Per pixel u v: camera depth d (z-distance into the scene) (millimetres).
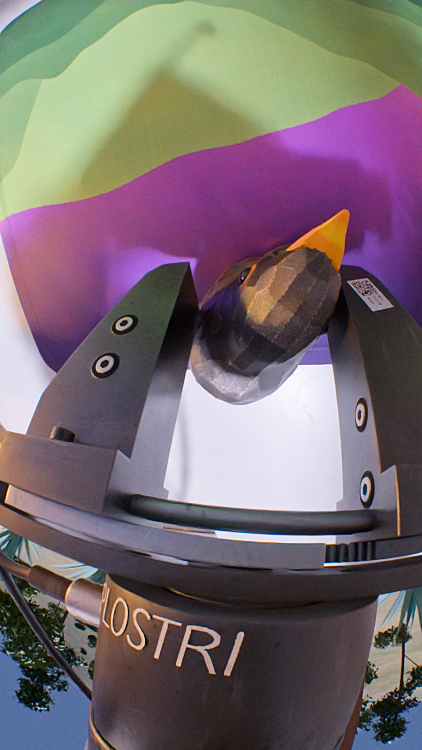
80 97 79
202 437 197
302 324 74
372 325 66
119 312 82
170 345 78
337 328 83
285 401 165
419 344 61
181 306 87
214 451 202
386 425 51
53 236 131
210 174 102
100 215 121
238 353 89
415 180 78
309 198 100
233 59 62
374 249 105
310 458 188
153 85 75
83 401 65
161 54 62
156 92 78
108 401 64
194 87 75
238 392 104
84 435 59
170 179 106
